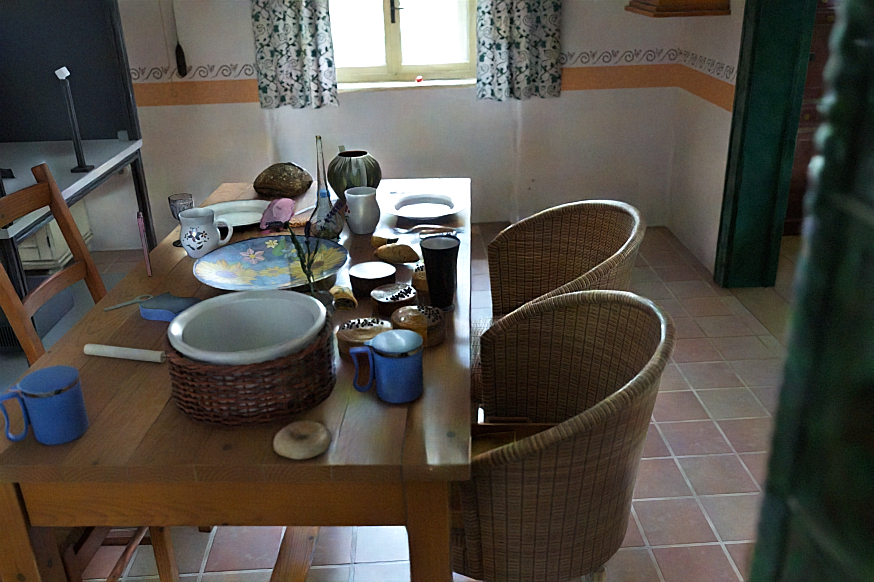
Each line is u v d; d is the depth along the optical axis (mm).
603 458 1391
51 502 1310
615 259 1918
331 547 2163
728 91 3566
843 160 481
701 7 3495
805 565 565
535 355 1848
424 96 4364
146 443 1271
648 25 4085
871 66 457
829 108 481
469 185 2588
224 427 1301
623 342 1692
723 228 3640
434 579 1333
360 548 2156
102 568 2113
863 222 469
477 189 4589
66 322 2992
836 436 487
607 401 1328
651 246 4221
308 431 1254
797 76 3300
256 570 2092
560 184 4396
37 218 2387
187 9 3937
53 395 1236
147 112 4124
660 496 2322
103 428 1315
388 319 1671
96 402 1393
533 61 4101
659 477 2404
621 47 4122
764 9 3197
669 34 4109
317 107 4006
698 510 2260
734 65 3491
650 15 3510
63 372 1282
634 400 1344
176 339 1308
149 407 1372
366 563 2105
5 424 1335
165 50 4008
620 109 4249
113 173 2991
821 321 522
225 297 1469
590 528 1476
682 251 4144
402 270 1922
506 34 3925
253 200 2410
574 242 2365
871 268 469
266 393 1283
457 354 1519
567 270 2398
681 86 4161
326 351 1368
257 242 2016
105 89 3186
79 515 1319
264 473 1215
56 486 1297
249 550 2161
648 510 2266
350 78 4324
